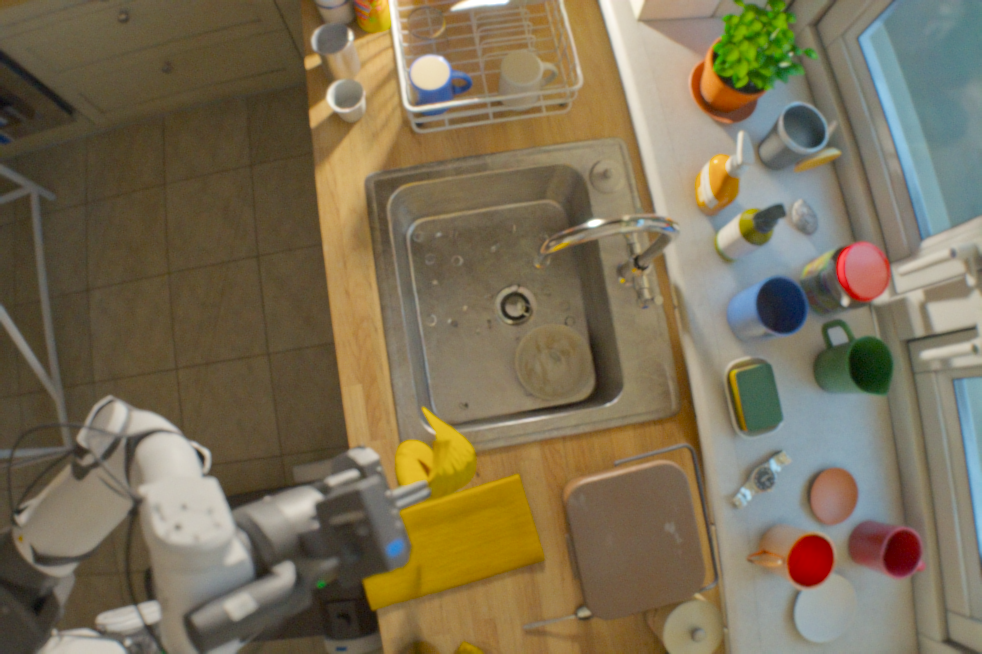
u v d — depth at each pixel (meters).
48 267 2.105
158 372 2.054
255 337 2.068
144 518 0.459
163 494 0.476
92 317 2.080
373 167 1.192
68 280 2.098
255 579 0.472
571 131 1.201
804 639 0.907
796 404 0.959
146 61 1.736
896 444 0.944
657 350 1.142
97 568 1.962
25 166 2.162
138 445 0.601
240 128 2.169
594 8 1.239
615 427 1.125
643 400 1.130
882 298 0.940
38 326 2.076
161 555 0.421
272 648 1.930
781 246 0.993
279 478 2.007
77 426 0.594
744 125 1.022
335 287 1.161
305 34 1.234
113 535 1.978
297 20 1.720
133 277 2.098
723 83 0.925
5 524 1.979
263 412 2.035
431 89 1.088
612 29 1.059
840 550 0.926
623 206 1.178
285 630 1.779
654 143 1.017
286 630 1.779
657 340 1.144
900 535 0.882
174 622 0.436
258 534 0.481
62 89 1.751
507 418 1.238
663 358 1.140
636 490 0.914
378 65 1.222
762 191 1.006
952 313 0.772
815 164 0.975
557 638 1.076
